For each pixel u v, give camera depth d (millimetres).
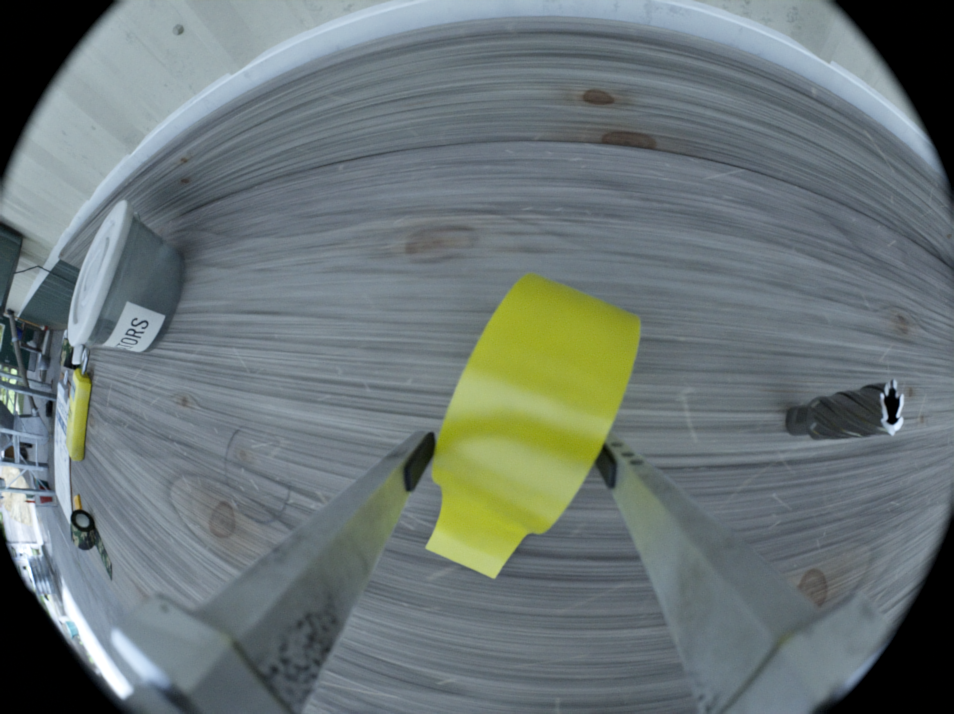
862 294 143
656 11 109
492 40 136
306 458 196
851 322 143
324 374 206
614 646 137
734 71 109
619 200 197
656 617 137
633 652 133
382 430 191
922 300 116
